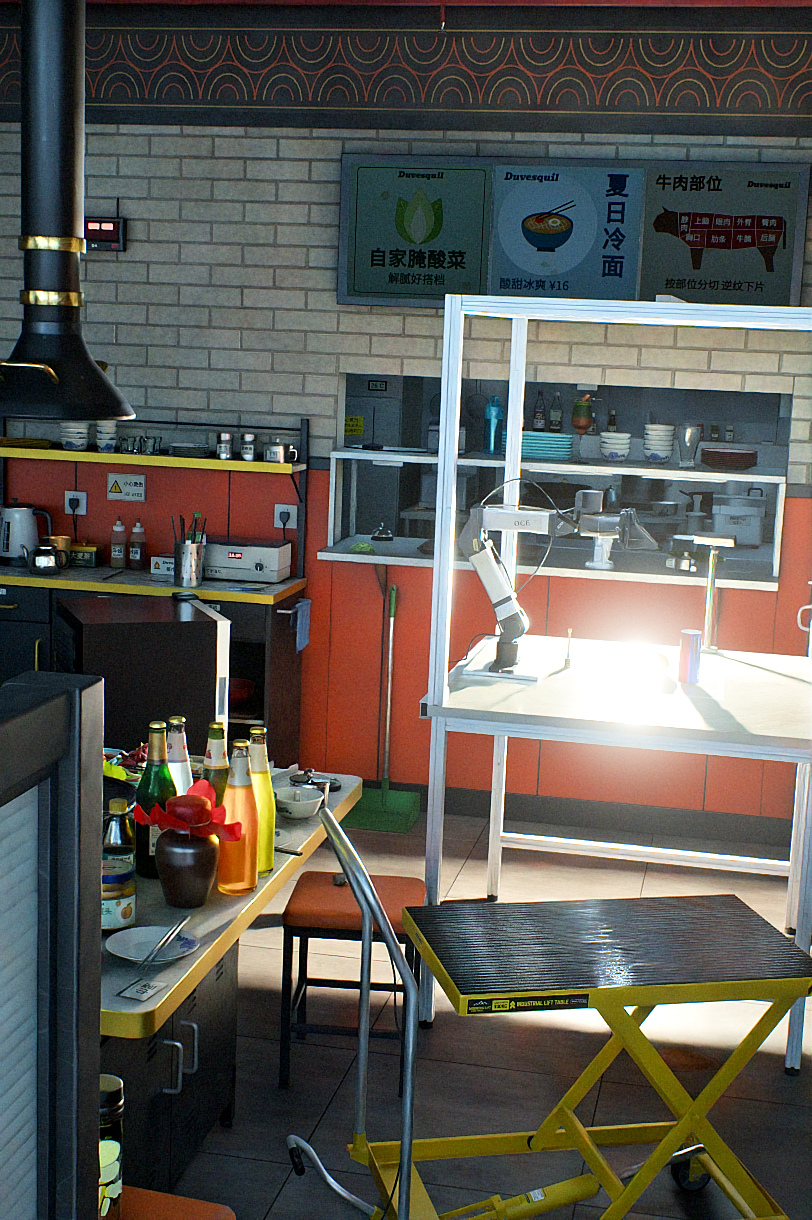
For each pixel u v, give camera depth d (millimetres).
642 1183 3093
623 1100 3952
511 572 5123
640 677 4608
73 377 2998
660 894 5431
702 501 9409
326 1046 4183
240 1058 4092
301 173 5965
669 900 3439
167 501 6260
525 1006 2932
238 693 5969
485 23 5757
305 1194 3465
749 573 5820
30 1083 1008
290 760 6182
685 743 4055
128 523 6304
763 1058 4217
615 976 3017
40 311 3013
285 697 6047
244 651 6266
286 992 3898
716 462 5846
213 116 5995
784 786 5969
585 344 5865
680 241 5675
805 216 5583
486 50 5770
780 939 3240
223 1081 3644
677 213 5662
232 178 6020
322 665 6241
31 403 2950
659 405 10074
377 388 9751
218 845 2951
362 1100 3348
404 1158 2956
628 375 5850
